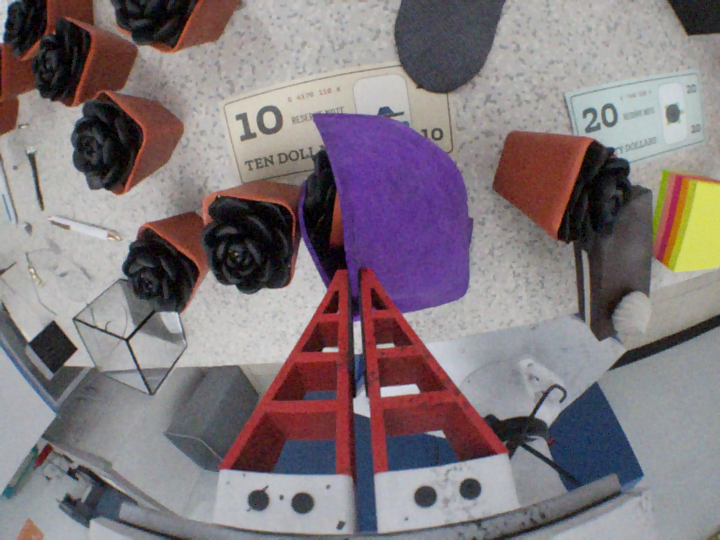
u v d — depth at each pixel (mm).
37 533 865
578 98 152
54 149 199
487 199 197
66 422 1238
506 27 140
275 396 69
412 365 81
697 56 107
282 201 155
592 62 139
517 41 143
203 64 166
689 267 157
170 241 174
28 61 132
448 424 71
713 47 96
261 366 1664
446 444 1035
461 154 185
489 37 142
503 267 221
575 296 226
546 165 132
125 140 134
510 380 434
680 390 1001
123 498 1046
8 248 275
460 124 175
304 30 154
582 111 156
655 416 980
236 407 1531
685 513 520
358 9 145
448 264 161
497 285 229
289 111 180
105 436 1127
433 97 168
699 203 133
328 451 1141
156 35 104
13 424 765
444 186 143
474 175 190
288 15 149
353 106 176
